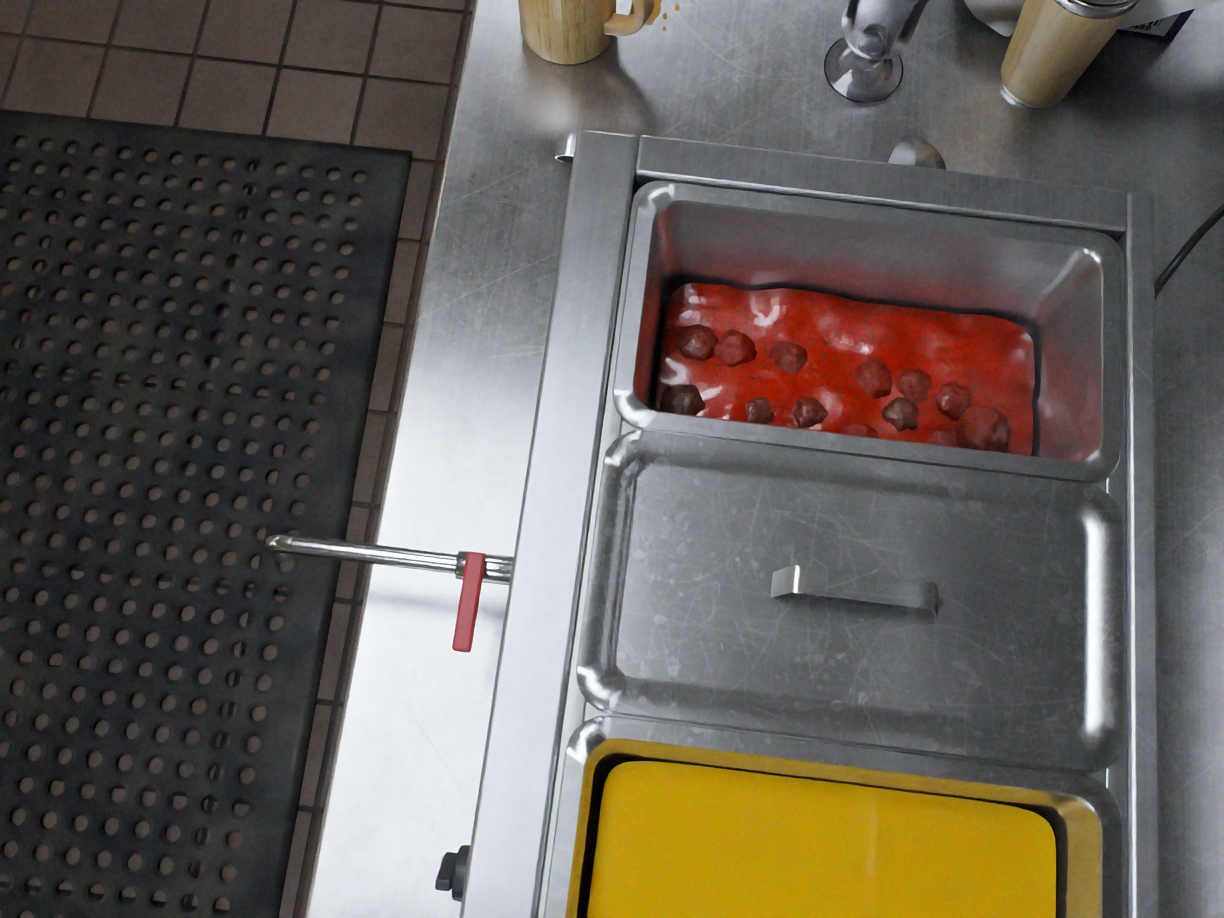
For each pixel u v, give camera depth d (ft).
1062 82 3.453
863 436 2.464
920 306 2.865
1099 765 2.265
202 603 6.042
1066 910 2.314
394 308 6.577
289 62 7.021
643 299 2.540
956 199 2.621
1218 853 2.973
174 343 6.450
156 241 6.625
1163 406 3.318
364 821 2.955
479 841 2.210
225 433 6.308
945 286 2.781
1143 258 2.587
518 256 3.413
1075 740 2.283
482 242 3.424
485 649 3.085
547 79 3.586
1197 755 3.042
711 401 2.764
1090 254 2.594
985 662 2.330
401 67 7.027
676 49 3.626
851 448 2.450
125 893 5.670
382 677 3.059
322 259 6.613
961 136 3.557
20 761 5.801
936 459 2.446
